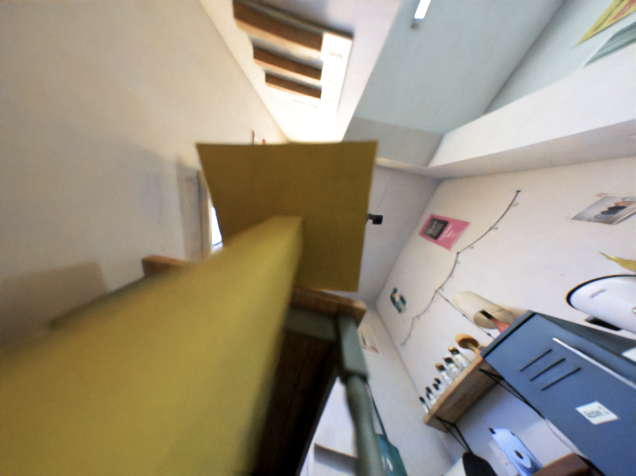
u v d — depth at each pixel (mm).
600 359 642
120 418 57
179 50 474
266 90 829
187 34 490
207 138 603
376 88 1584
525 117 907
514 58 1502
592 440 649
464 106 1602
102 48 353
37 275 341
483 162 1137
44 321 369
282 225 302
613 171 922
